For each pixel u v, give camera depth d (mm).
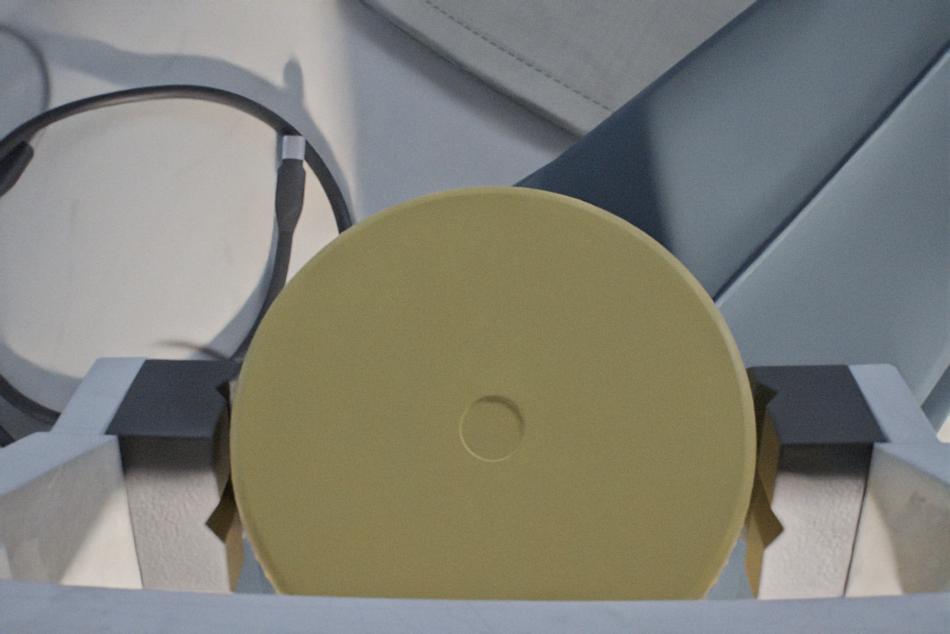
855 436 100
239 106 428
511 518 97
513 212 106
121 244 417
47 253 417
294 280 104
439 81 436
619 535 97
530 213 106
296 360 102
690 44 435
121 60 442
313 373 101
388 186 423
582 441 99
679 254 158
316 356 102
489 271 104
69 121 434
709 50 163
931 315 151
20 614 64
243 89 436
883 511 99
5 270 415
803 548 104
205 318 408
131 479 102
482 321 103
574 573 96
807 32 161
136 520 104
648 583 95
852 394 107
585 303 103
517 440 100
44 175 427
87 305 410
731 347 102
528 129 429
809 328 153
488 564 96
